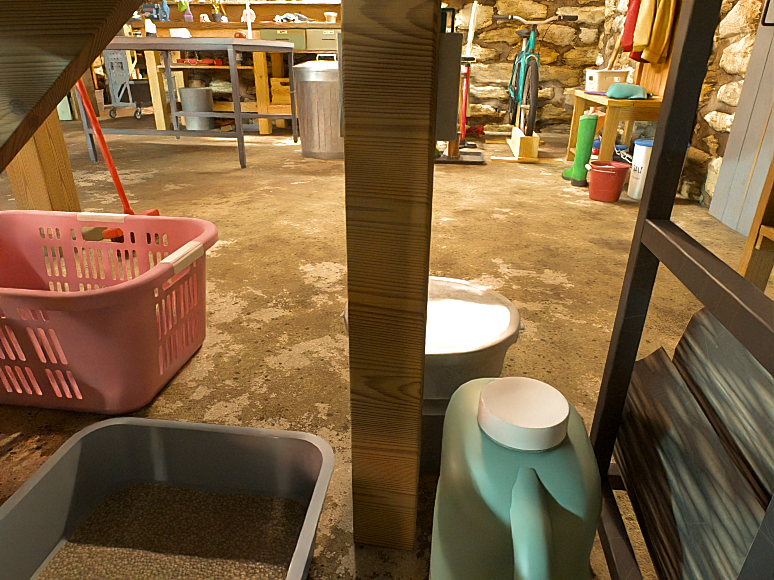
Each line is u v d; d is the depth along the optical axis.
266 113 4.619
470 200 2.586
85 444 0.741
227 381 1.129
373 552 0.744
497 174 3.172
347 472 0.887
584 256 1.871
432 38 0.468
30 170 1.743
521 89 3.651
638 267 0.551
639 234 0.542
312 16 4.753
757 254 1.316
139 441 0.771
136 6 0.563
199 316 1.200
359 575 0.710
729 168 2.208
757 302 0.346
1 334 1.290
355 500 0.716
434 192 2.730
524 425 0.469
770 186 1.252
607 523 0.598
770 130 1.933
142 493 0.769
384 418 0.651
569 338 1.321
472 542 0.453
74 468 0.720
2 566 0.601
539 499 0.435
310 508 0.626
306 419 1.015
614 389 0.615
